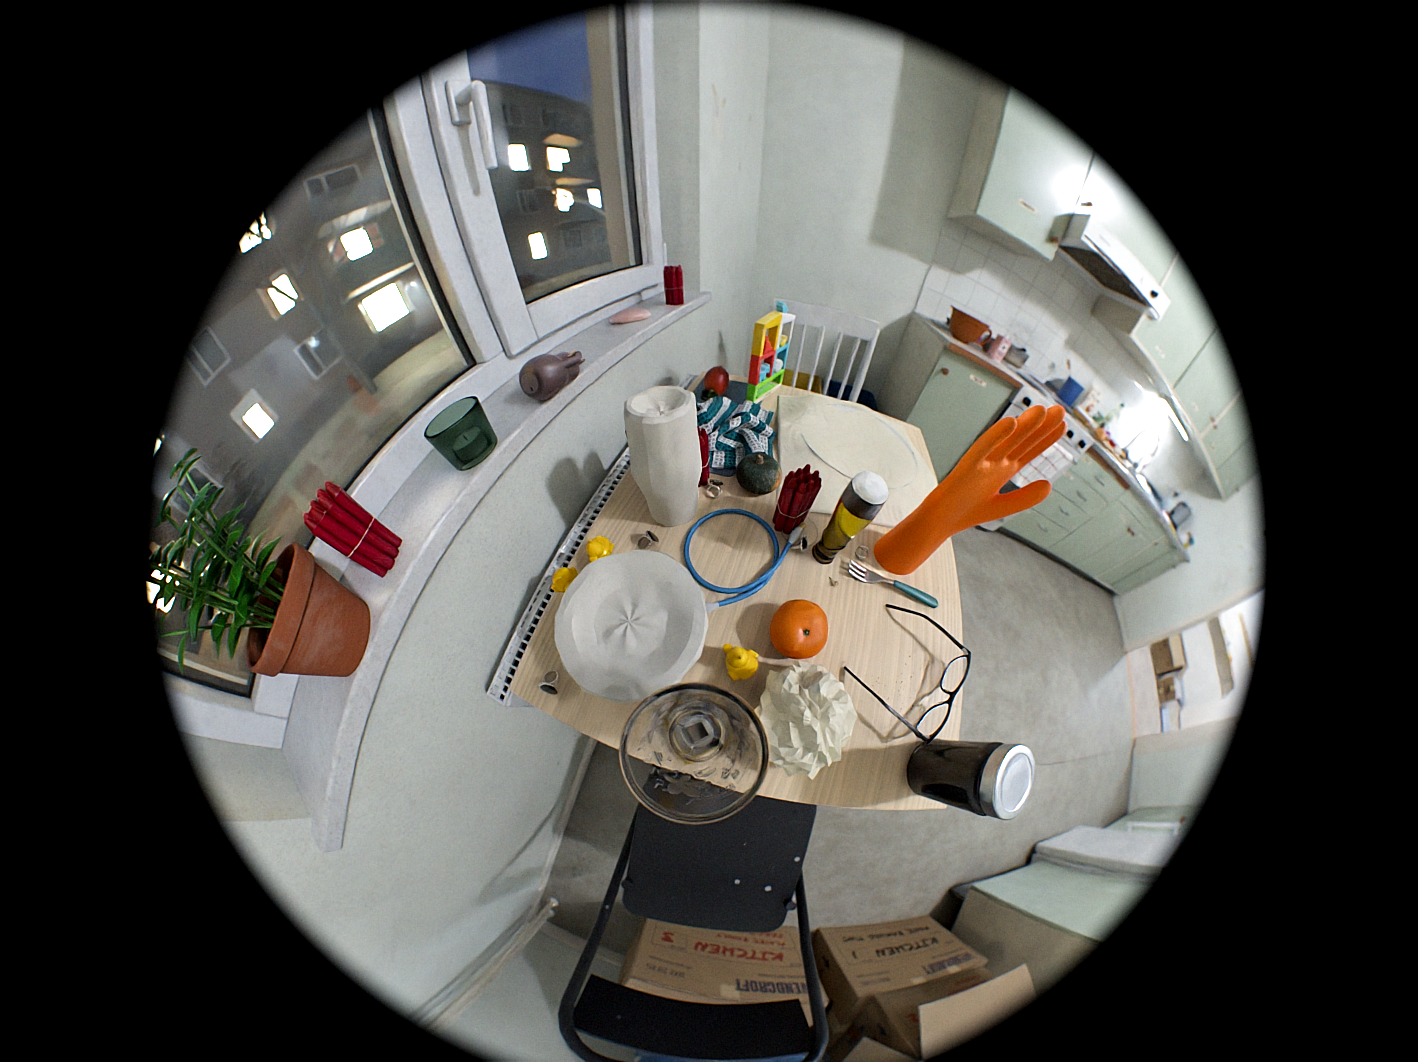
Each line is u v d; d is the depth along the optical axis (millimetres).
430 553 199
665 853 356
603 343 394
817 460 443
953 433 947
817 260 896
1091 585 1058
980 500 223
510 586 360
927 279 740
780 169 530
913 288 817
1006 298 578
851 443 474
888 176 397
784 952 308
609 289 427
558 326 365
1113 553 748
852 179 475
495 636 342
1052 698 740
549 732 531
